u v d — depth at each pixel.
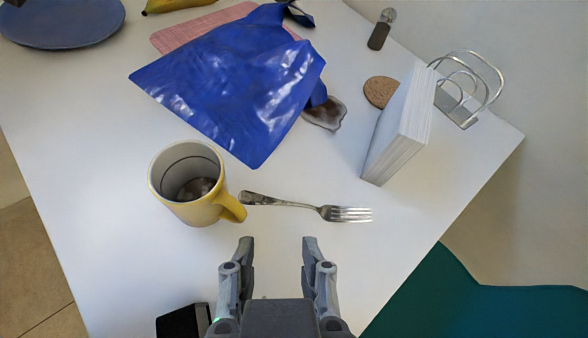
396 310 0.567
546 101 0.456
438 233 0.368
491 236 0.684
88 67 0.430
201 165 0.322
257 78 0.455
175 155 0.286
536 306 0.457
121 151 0.362
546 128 0.476
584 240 0.526
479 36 0.480
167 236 0.314
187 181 0.342
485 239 0.704
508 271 0.702
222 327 0.121
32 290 0.851
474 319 0.519
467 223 0.722
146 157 0.363
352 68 0.529
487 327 0.493
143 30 0.496
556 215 0.540
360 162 0.412
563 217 0.532
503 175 0.577
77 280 0.278
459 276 0.593
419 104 0.318
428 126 0.301
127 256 0.296
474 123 0.495
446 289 0.585
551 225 0.557
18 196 0.902
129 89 0.419
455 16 0.493
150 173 0.253
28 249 0.907
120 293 0.278
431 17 0.525
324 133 0.431
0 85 0.388
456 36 0.508
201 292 0.289
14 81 0.395
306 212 0.356
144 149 0.369
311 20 0.573
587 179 0.471
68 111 0.382
